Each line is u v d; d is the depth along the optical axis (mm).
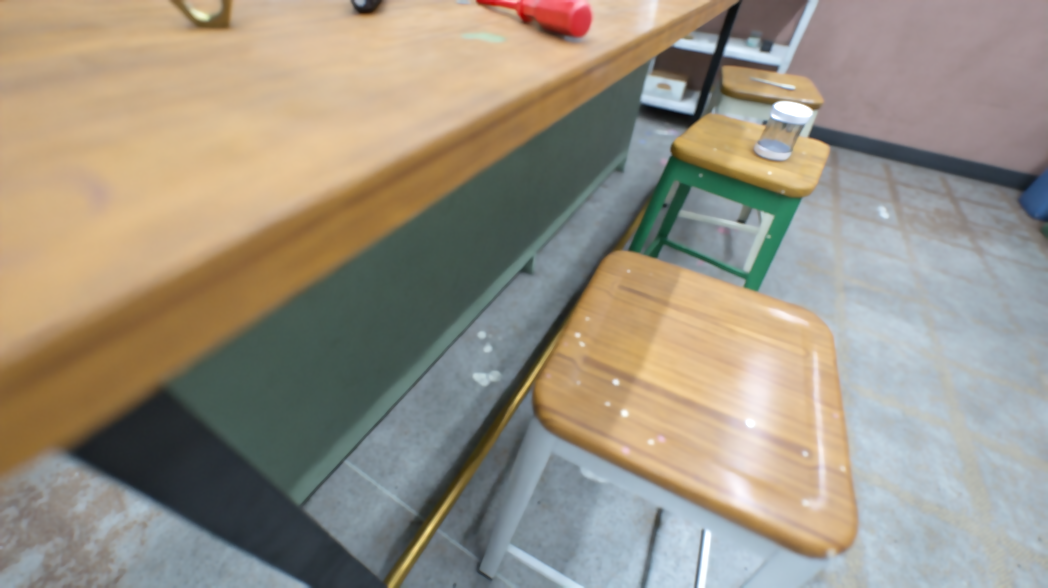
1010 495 1004
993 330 1446
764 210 832
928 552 897
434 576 806
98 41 302
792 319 496
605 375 417
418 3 512
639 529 893
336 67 292
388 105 243
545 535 873
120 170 169
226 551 815
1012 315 1514
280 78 267
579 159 1477
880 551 892
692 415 389
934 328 1434
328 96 248
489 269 1156
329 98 246
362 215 190
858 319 1443
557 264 1563
